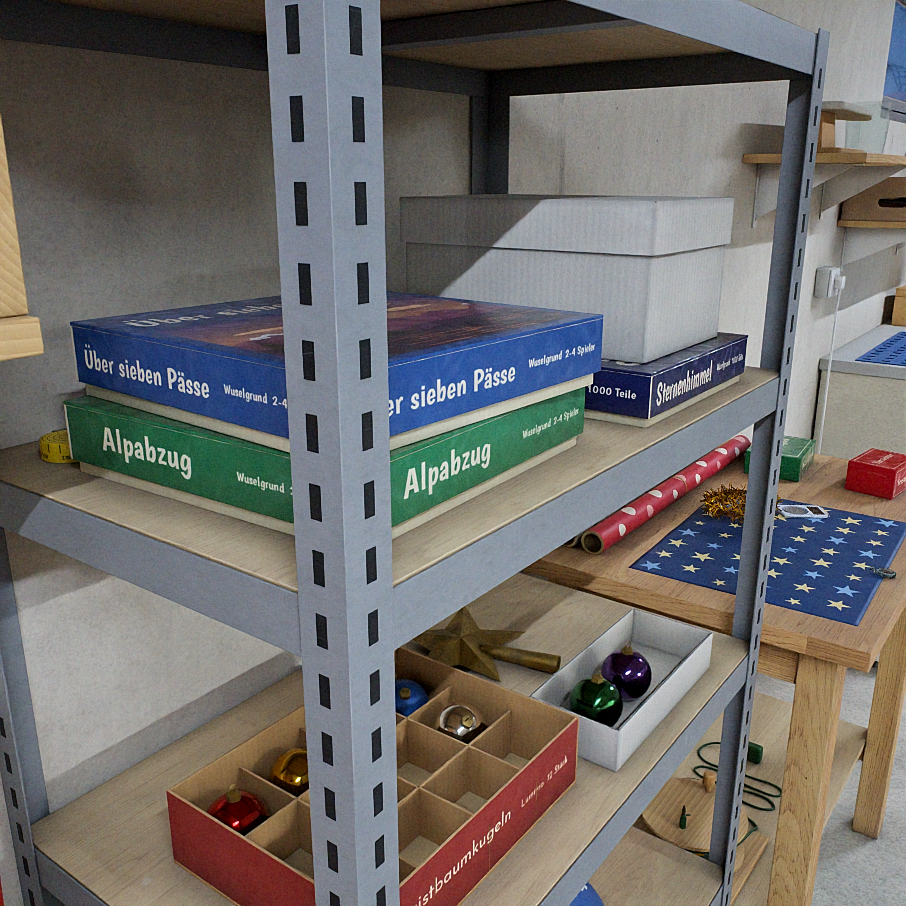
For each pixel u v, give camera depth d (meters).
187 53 0.841
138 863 0.804
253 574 0.526
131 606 0.911
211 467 0.603
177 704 0.984
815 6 2.282
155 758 0.949
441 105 1.164
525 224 0.880
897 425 2.846
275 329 0.654
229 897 0.759
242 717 1.021
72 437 0.692
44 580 0.828
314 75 0.402
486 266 0.924
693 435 0.854
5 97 0.724
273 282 0.987
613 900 1.238
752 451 1.126
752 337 2.345
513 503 0.637
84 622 0.870
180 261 0.885
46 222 0.769
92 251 0.808
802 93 0.994
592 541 1.486
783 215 1.037
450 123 1.186
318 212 0.420
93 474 0.695
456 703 0.938
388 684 0.518
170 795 0.778
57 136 0.764
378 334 0.457
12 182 0.740
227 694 1.042
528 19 0.736
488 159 1.254
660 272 0.839
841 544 1.496
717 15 0.728
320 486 0.465
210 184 0.898
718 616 1.273
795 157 1.014
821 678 1.256
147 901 0.762
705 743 1.958
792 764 1.314
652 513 1.586
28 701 0.830
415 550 0.557
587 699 0.965
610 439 0.793
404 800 0.802
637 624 1.171
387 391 0.471
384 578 0.497
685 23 0.683
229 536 0.578
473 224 0.916
